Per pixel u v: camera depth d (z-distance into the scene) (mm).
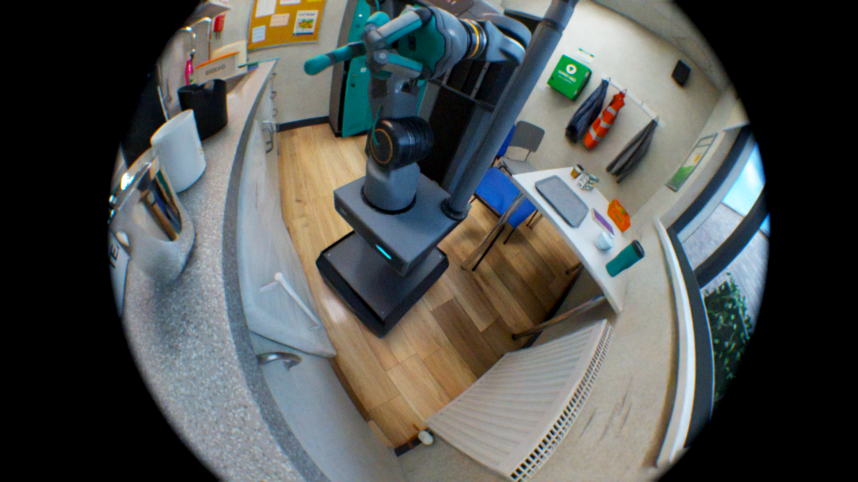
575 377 344
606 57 994
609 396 259
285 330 250
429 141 436
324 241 1116
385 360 844
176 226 73
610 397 253
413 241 495
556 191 864
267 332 212
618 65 943
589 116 1374
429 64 160
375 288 807
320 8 798
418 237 508
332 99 1621
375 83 344
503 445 263
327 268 813
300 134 1671
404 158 407
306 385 269
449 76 444
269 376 159
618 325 493
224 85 156
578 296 1132
